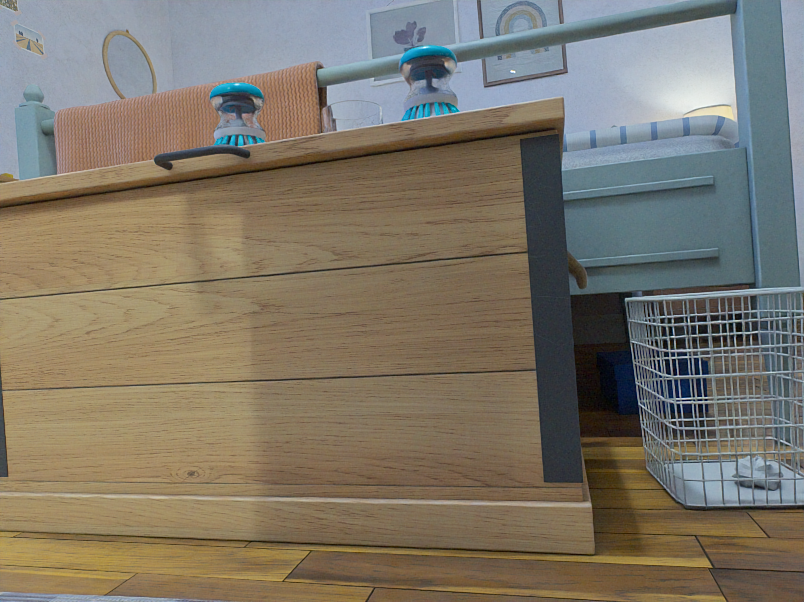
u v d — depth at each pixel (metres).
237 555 0.636
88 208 0.728
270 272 0.666
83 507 0.730
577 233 0.976
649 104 2.817
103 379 0.728
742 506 0.660
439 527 0.612
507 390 0.599
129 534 0.713
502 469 0.602
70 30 2.744
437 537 0.613
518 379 0.596
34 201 0.754
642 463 0.865
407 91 3.125
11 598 0.559
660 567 0.540
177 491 0.703
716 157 0.919
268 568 0.598
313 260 0.652
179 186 0.694
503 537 0.595
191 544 0.676
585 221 0.972
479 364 0.606
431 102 0.623
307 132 1.080
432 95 0.619
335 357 0.647
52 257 0.744
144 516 0.707
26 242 0.754
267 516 0.664
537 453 0.593
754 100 0.890
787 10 2.660
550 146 0.582
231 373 0.681
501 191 0.597
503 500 0.603
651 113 2.816
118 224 0.717
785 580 0.502
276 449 0.668
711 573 0.525
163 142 1.163
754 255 0.907
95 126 1.202
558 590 0.511
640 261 0.947
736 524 0.623
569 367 0.582
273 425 0.668
